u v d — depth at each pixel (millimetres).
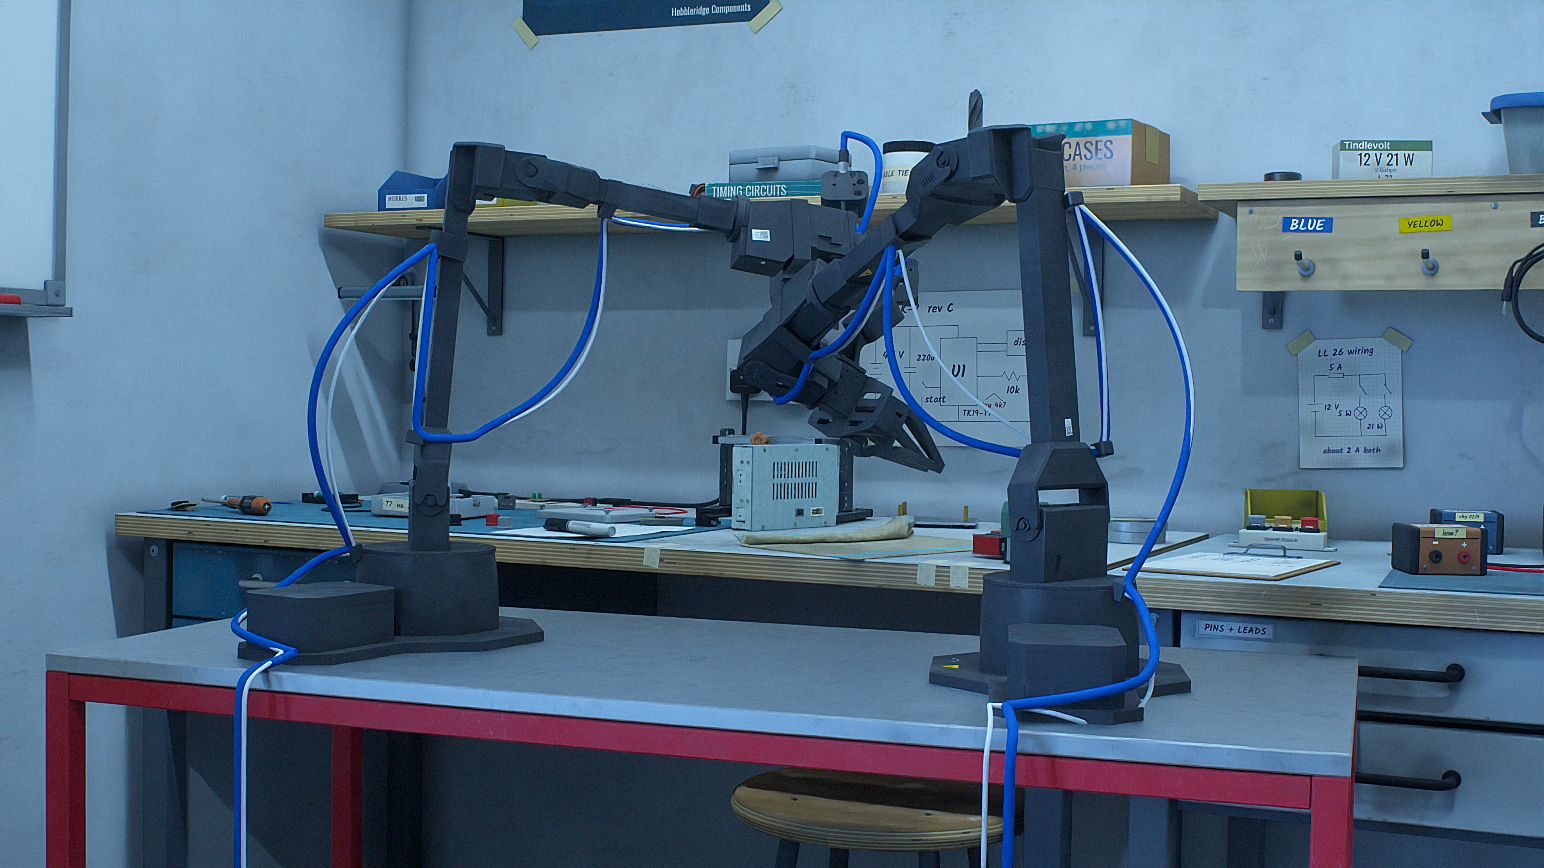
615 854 2665
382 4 2756
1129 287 2326
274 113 2542
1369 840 2200
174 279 2373
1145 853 1731
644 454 2638
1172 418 2303
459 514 2139
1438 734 1612
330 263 2662
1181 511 2299
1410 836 2179
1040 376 1429
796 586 2534
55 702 1475
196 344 2413
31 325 2157
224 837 2481
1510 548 2084
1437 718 1628
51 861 1479
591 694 1332
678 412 2613
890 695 1351
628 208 1659
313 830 2654
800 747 1269
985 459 2412
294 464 2600
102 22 2245
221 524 2183
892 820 1787
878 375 2476
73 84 2206
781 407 2542
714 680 1407
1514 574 1738
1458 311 2151
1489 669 1593
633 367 2645
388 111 2777
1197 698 1358
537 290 2716
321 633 1453
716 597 2589
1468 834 1617
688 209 1653
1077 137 2167
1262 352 2253
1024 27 2383
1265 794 1167
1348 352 2206
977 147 1438
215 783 2463
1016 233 2391
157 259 2344
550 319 2706
